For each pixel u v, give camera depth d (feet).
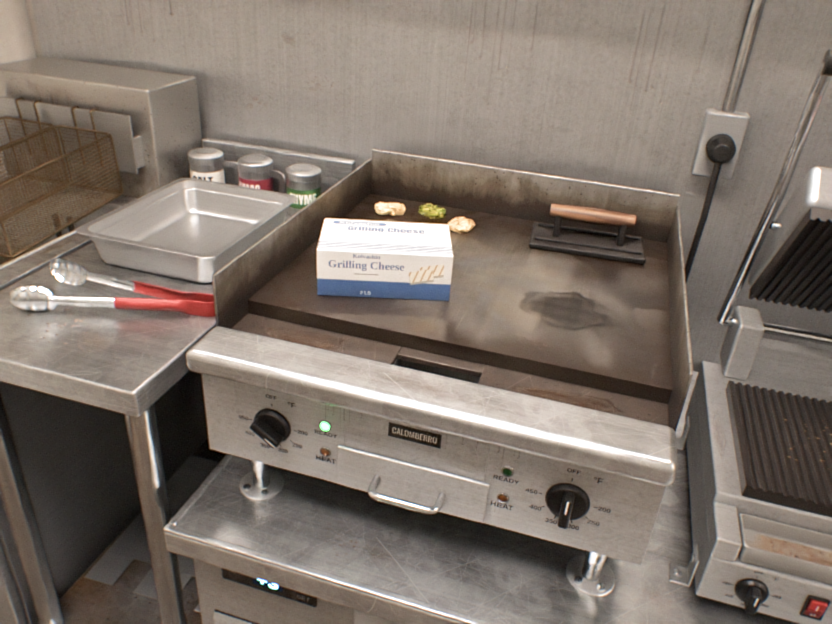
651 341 3.222
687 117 4.146
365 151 4.857
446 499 2.949
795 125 3.996
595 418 2.652
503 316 3.345
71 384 2.962
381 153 4.599
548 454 2.568
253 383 2.848
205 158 4.727
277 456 3.167
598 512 2.767
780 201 3.168
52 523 4.350
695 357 4.825
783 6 3.755
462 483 2.881
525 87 4.343
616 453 2.492
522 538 3.348
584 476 2.707
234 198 4.536
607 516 2.762
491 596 3.043
